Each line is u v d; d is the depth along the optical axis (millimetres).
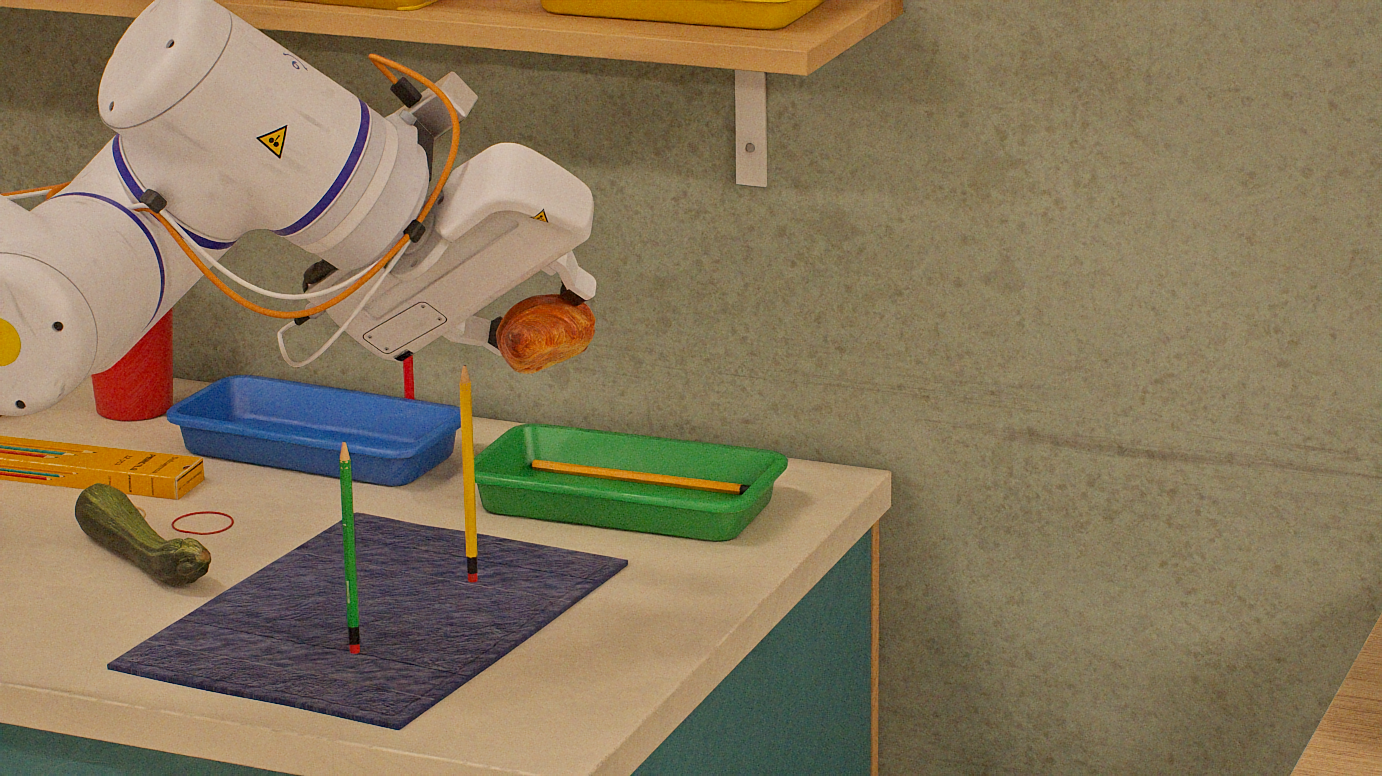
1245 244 2492
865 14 2461
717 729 2382
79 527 2550
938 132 2557
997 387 2604
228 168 2103
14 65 2855
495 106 2693
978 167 2553
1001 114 2533
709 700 2361
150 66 2071
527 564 2459
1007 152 2541
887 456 2658
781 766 2516
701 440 2717
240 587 2426
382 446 2603
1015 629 2663
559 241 2180
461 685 2272
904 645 2705
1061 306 2563
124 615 2393
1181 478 2569
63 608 2406
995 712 2692
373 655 2311
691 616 2377
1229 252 2499
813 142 2599
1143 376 2555
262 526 2547
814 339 2651
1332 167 2449
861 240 2609
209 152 2094
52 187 2214
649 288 2692
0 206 2035
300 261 2808
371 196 2138
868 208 2598
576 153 2679
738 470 2587
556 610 2379
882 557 2688
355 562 2295
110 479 2613
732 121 2619
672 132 2641
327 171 2120
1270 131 2458
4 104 2872
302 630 2353
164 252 2122
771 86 2597
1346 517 2529
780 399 2678
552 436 2636
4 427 2758
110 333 2042
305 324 2825
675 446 2602
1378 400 2491
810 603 2534
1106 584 2621
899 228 2594
